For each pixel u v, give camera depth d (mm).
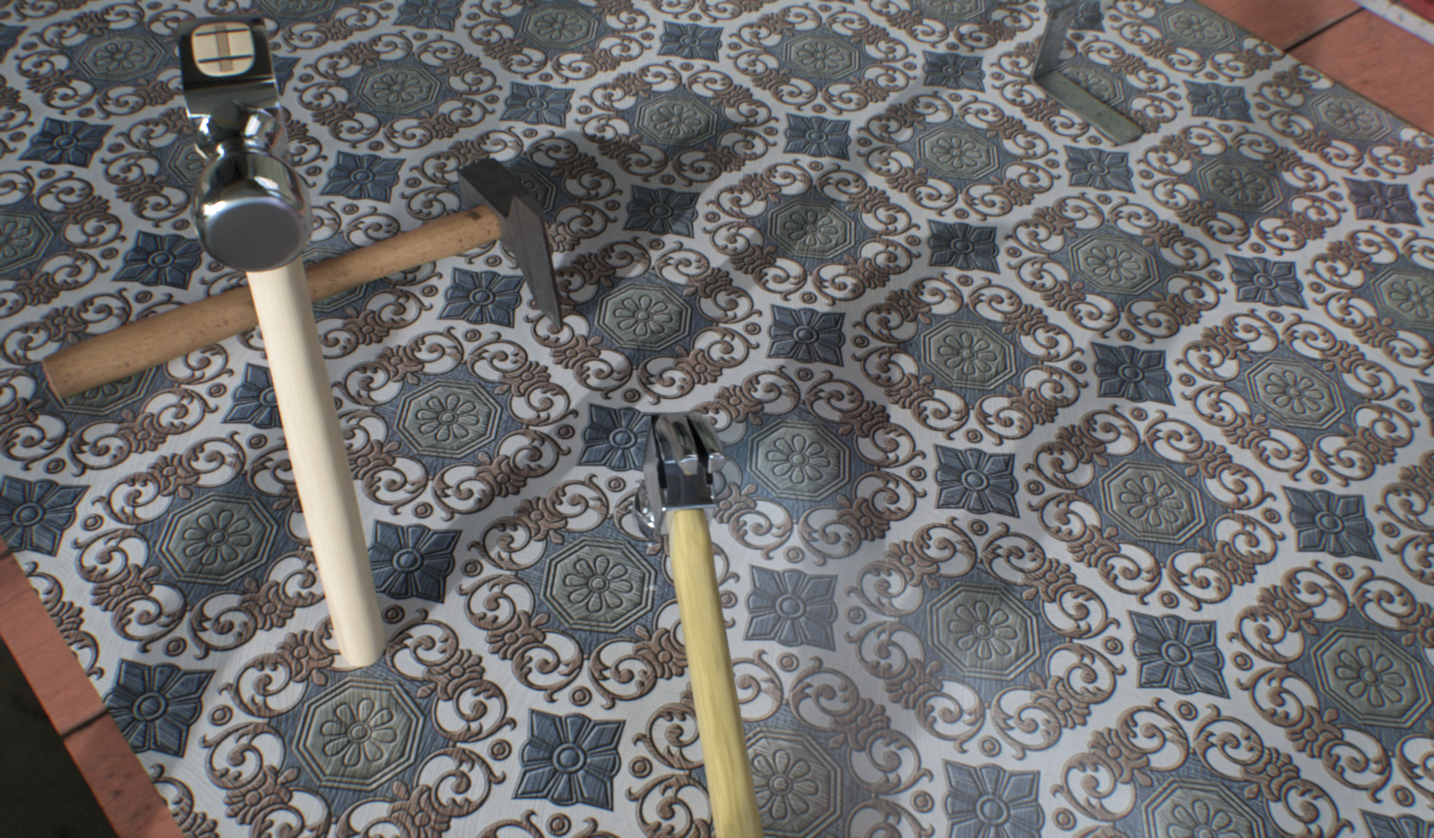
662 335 776
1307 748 629
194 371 735
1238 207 886
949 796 602
